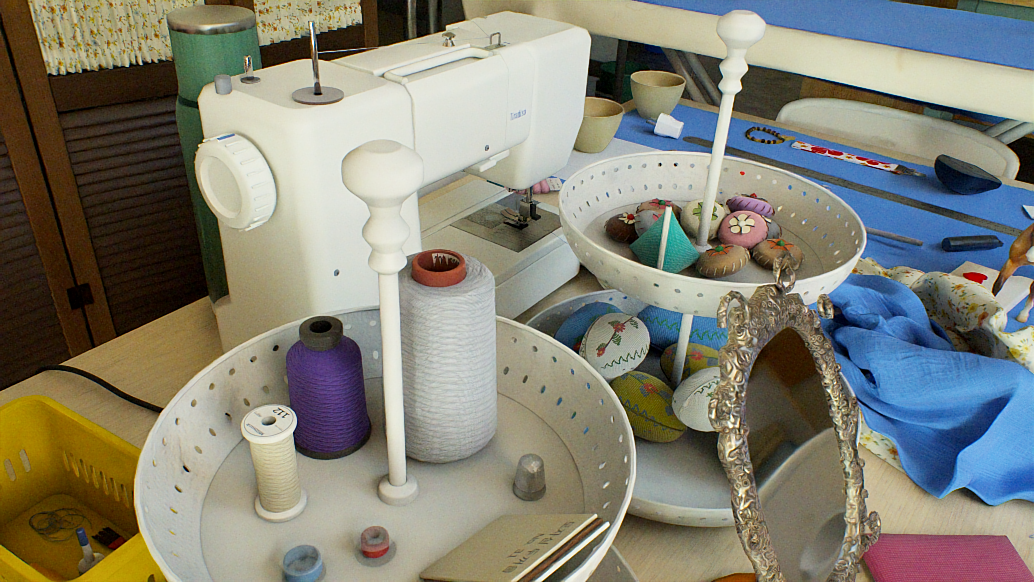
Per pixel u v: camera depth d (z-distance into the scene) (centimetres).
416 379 41.0
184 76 72.5
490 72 71.4
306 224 60.0
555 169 87.0
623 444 42.2
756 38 56.5
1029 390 66.6
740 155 133.9
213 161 59.4
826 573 49.2
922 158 136.6
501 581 32.6
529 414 48.4
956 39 143.0
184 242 179.0
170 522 38.8
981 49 137.4
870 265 98.6
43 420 60.9
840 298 84.3
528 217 89.9
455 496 42.6
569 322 78.8
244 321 71.2
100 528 61.4
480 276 41.0
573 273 95.7
